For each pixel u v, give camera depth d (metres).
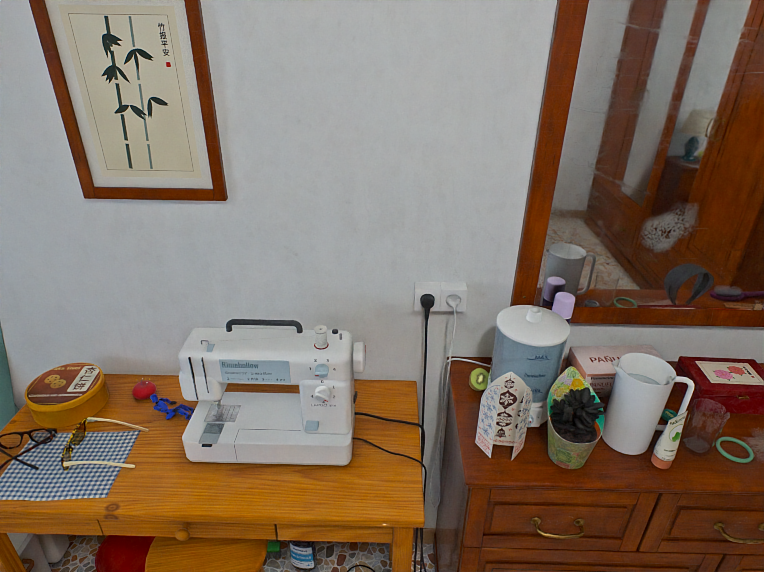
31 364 1.519
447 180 1.223
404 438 1.300
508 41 1.077
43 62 1.115
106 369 1.522
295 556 1.739
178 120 1.157
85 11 1.055
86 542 1.860
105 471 1.200
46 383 1.359
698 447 1.165
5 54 1.109
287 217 1.277
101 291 1.392
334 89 1.130
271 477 1.191
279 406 1.291
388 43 1.083
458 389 1.327
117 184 1.233
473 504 1.127
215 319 1.429
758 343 1.430
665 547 1.186
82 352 1.494
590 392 1.090
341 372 1.123
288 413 1.270
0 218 1.295
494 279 1.350
